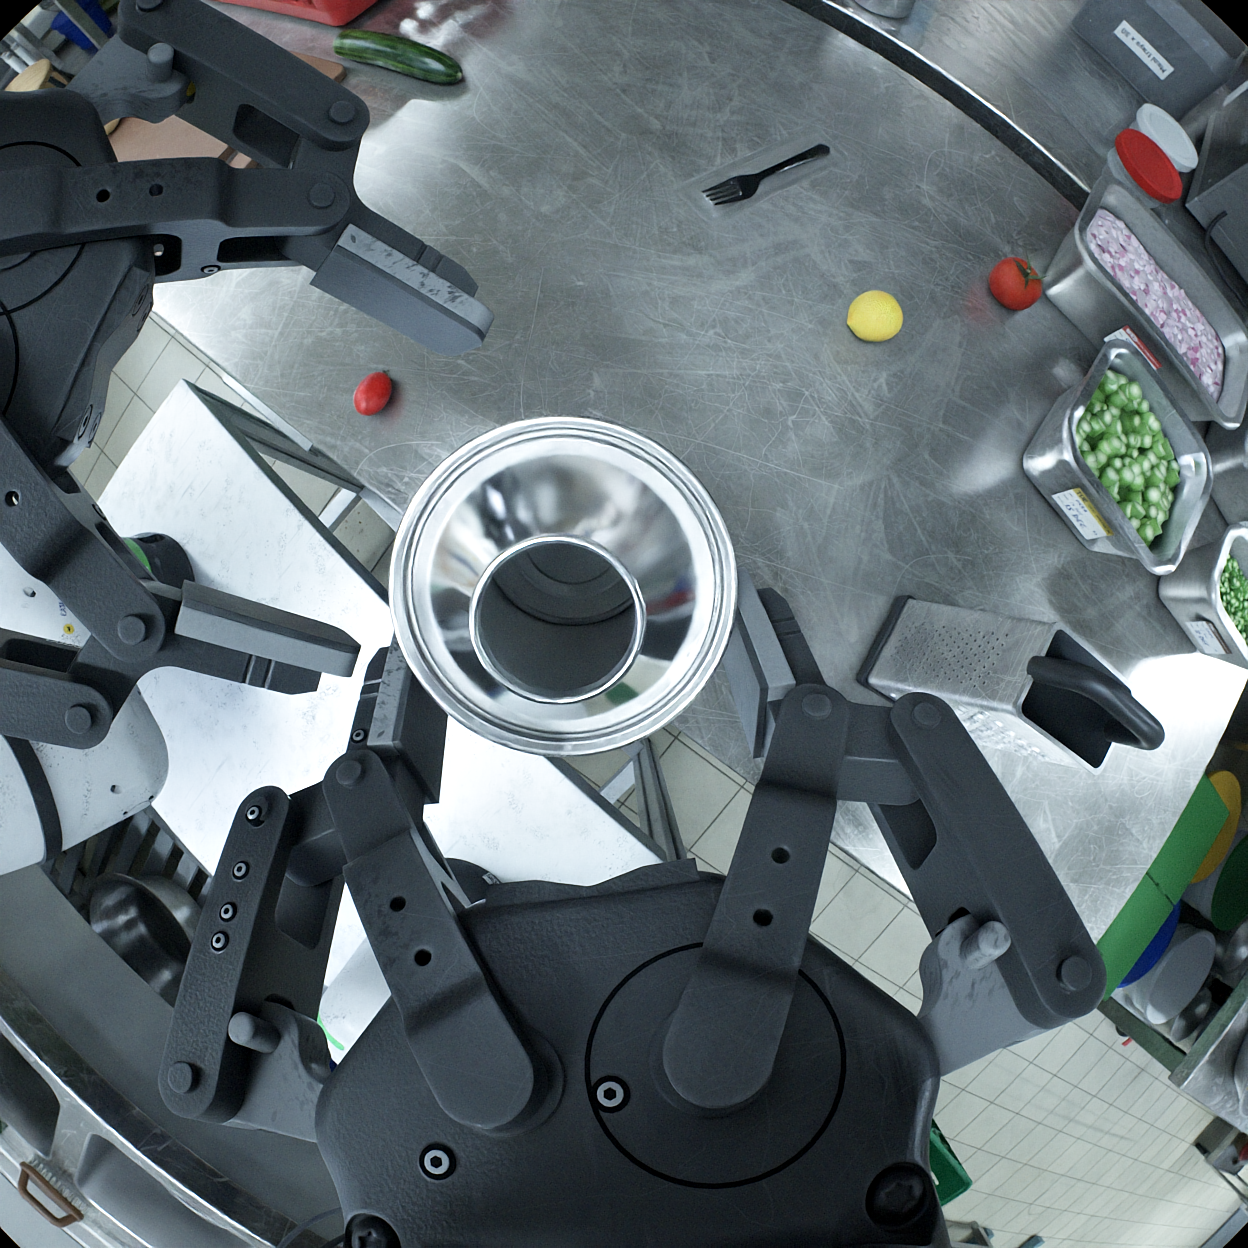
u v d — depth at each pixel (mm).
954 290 452
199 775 603
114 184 54
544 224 446
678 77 438
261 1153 659
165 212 61
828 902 1364
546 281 449
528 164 443
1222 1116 524
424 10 427
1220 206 387
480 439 102
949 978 67
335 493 1304
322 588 595
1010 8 427
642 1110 56
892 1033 58
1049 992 56
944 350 455
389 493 457
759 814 78
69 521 66
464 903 94
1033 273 410
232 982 68
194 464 585
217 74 60
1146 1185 1501
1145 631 470
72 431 67
